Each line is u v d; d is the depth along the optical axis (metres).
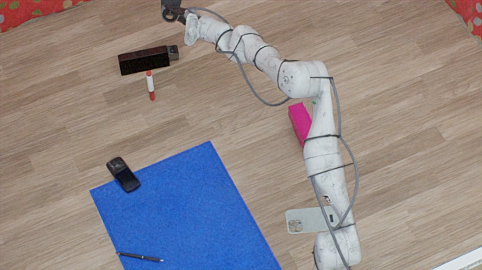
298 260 2.429
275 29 2.867
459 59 2.796
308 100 2.716
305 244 2.455
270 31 2.863
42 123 2.678
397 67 2.781
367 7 2.914
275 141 2.637
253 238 2.461
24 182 2.568
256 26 2.875
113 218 2.498
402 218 2.496
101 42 2.844
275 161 2.600
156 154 2.616
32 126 2.673
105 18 2.898
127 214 2.505
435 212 2.505
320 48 2.824
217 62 2.797
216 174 2.573
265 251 2.440
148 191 2.544
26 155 2.617
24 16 2.872
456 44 2.828
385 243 2.454
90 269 2.419
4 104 2.717
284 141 2.637
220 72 2.776
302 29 2.867
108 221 2.493
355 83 2.749
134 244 2.454
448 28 2.864
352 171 2.579
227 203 2.521
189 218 2.496
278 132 2.654
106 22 2.889
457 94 2.724
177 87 2.746
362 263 2.422
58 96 2.731
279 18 2.892
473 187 2.547
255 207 2.518
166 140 2.642
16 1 2.801
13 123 2.679
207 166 2.587
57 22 2.891
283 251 2.444
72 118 2.687
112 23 2.886
